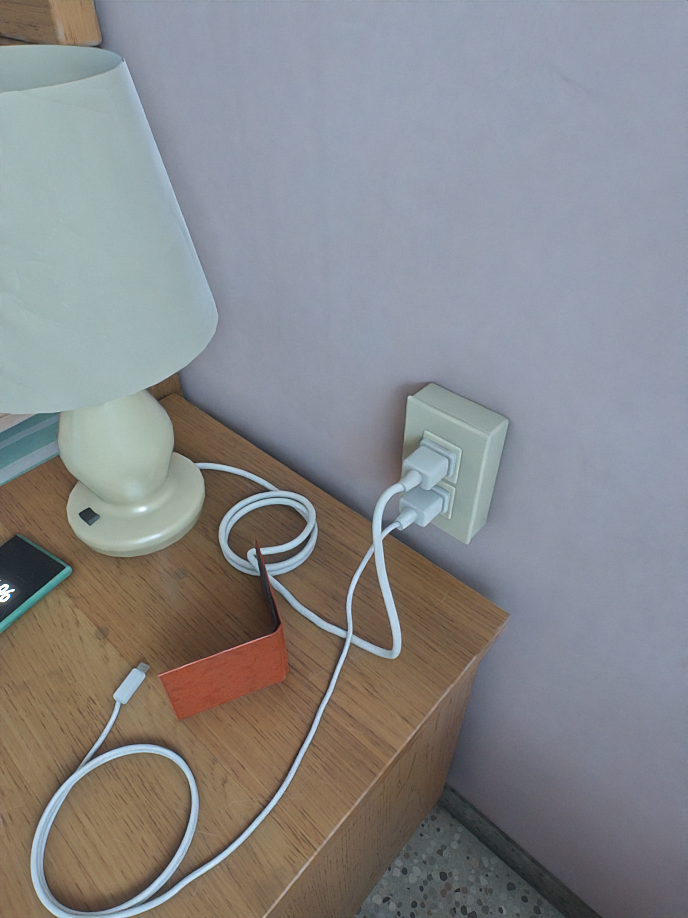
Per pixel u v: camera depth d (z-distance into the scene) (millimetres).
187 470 598
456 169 360
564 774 625
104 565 543
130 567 541
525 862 794
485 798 788
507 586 530
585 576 459
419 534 582
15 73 410
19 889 364
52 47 399
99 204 342
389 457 551
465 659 473
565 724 578
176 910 356
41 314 352
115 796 402
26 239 330
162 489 562
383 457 557
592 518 426
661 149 283
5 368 366
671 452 359
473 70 324
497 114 327
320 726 435
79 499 569
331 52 377
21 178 316
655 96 274
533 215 342
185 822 390
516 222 351
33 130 309
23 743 428
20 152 311
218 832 386
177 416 701
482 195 357
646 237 307
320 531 571
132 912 349
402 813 643
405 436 472
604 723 536
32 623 499
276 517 584
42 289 345
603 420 379
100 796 402
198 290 430
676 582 405
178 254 404
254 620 500
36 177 319
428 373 463
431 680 460
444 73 335
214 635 490
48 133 314
